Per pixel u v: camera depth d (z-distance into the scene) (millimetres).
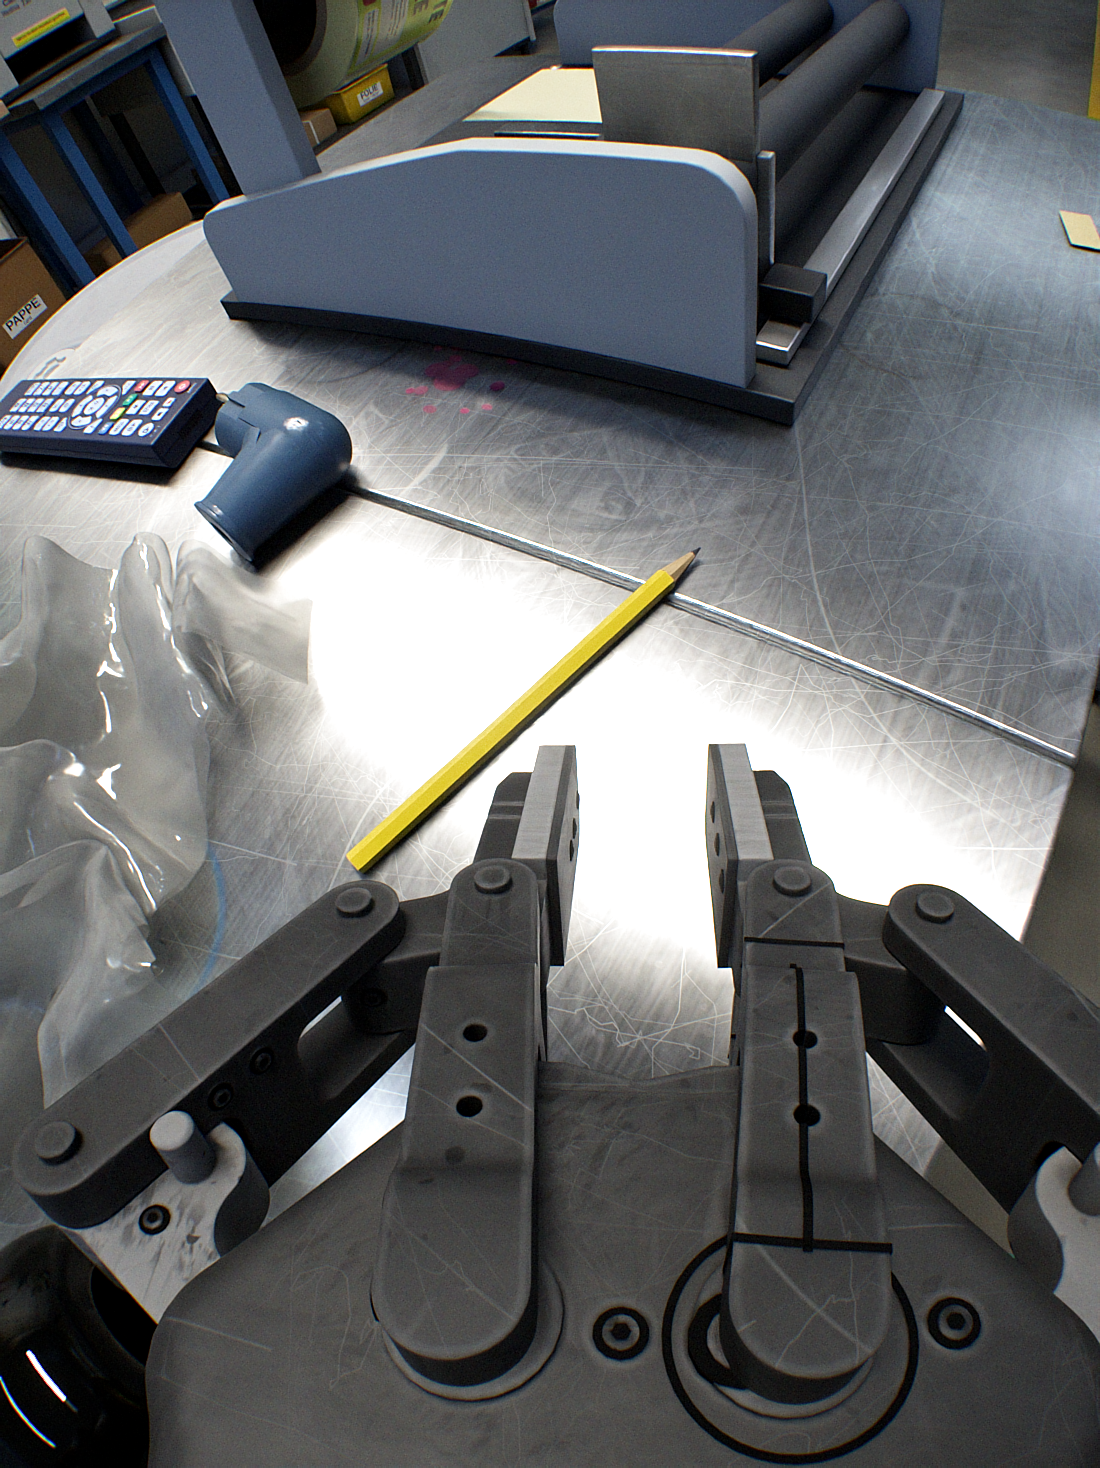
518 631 249
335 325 363
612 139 252
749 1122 60
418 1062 70
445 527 278
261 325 387
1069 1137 62
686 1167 63
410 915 105
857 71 300
